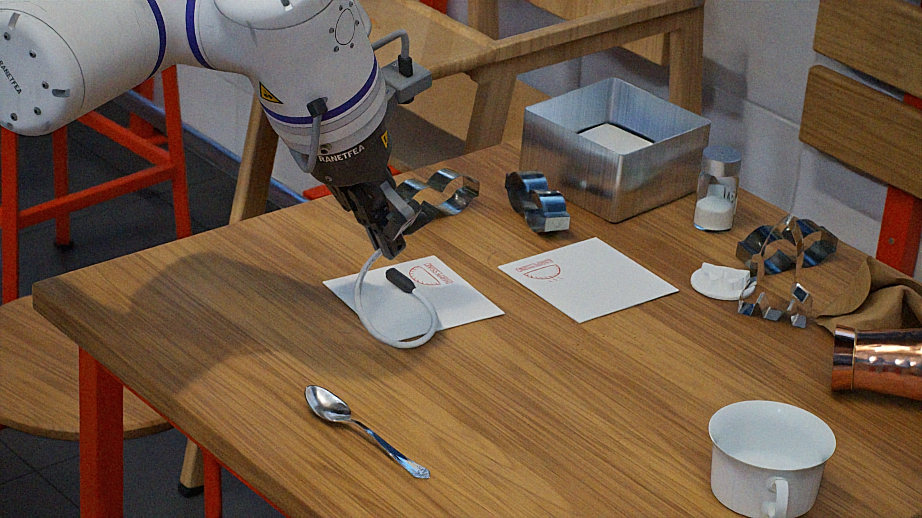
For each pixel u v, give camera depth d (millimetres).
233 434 1819
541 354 1966
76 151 3935
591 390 1918
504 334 1992
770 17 2838
